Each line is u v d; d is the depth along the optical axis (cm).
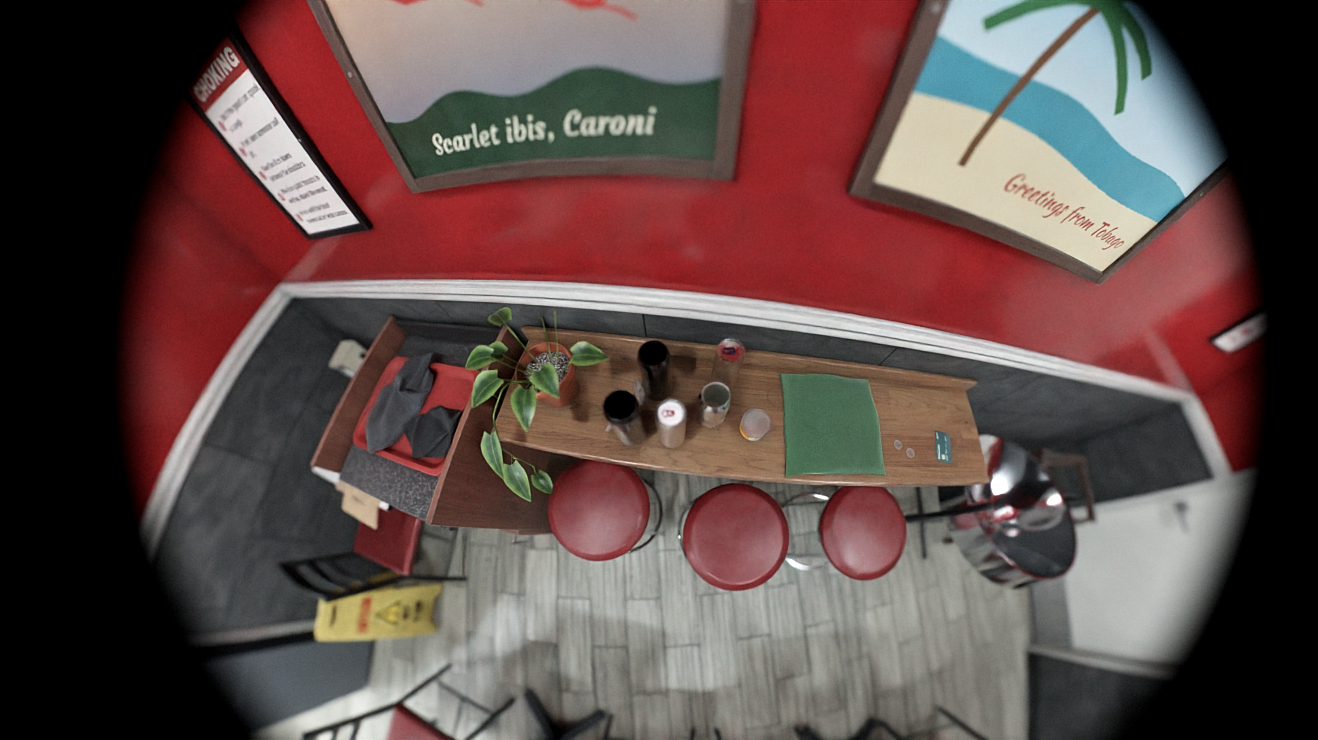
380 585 71.9
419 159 32.2
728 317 58.8
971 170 26.1
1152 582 48.3
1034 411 80.3
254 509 51.7
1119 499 74.2
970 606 114.1
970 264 38.7
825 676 104.3
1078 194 22.2
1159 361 41.1
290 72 16.1
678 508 150.2
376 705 74.8
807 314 55.2
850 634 114.7
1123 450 77.4
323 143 26.9
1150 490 60.1
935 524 141.6
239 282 47.2
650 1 18.2
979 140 22.8
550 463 103.4
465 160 33.3
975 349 53.7
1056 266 33.1
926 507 147.3
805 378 71.7
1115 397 62.1
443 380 70.4
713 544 78.3
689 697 101.0
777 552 77.1
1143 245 21.7
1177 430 52.7
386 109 24.6
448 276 57.6
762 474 60.3
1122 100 11.5
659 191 38.6
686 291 56.3
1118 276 29.0
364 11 13.8
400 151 30.3
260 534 52.0
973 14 13.1
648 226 44.2
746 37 20.2
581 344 55.9
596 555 75.9
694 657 111.7
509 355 73.2
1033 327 46.4
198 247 32.1
